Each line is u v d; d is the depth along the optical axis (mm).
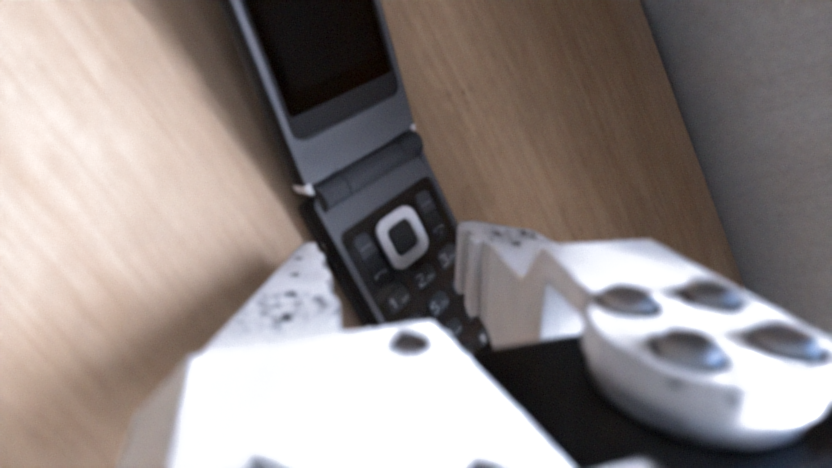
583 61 217
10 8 97
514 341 89
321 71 119
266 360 51
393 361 51
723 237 291
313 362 51
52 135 99
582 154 211
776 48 238
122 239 105
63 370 97
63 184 99
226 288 117
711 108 270
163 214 110
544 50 200
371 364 51
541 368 57
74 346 98
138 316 105
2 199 94
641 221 236
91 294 101
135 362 104
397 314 135
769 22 234
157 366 107
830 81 232
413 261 140
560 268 66
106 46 106
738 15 240
